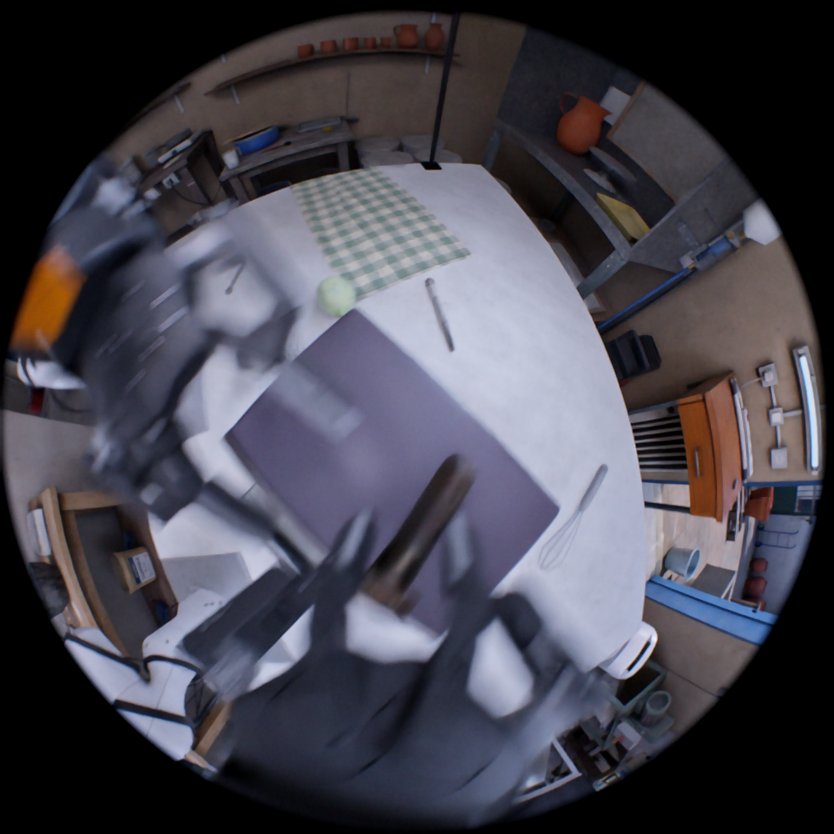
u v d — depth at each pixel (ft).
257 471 0.789
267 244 1.615
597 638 1.354
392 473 0.827
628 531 1.512
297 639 1.228
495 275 1.703
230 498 0.291
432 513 0.412
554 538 1.465
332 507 0.796
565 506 1.501
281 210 1.685
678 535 4.011
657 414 2.849
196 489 0.249
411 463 0.836
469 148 4.155
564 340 1.674
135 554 2.164
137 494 0.196
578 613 1.389
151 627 2.114
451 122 3.254
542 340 1.653
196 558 1.216
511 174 4.282
